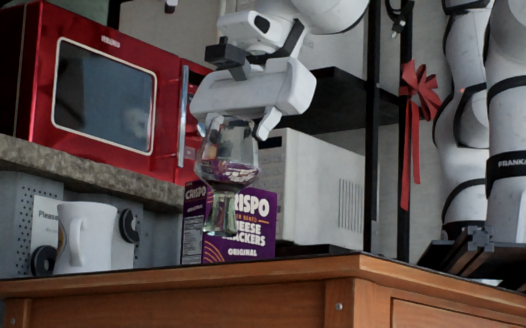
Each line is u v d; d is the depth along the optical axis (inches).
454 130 86.57
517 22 64.66
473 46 87.48
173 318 65.06
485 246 54.71
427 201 133.54
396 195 135.98
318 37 132.47
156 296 66.11
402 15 130.11
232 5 129.93
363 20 140.41
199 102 72.86
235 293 62.84
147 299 66.46
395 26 129.82
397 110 131.05
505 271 68.13
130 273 64.21
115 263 84.49
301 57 129.44
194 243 81.08
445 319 64.57
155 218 90.36
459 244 57.47
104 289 66.77
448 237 85.54
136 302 66.91
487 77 69.43
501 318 69.66
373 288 59.03
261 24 70.67
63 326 69.99
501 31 66.62
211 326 63.37
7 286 69.87
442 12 137.30
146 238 89.44
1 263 77.12
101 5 96.16
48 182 80.30
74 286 66.58
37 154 77.67
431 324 63.43
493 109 67.13
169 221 90.31
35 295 70.82
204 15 131.95
